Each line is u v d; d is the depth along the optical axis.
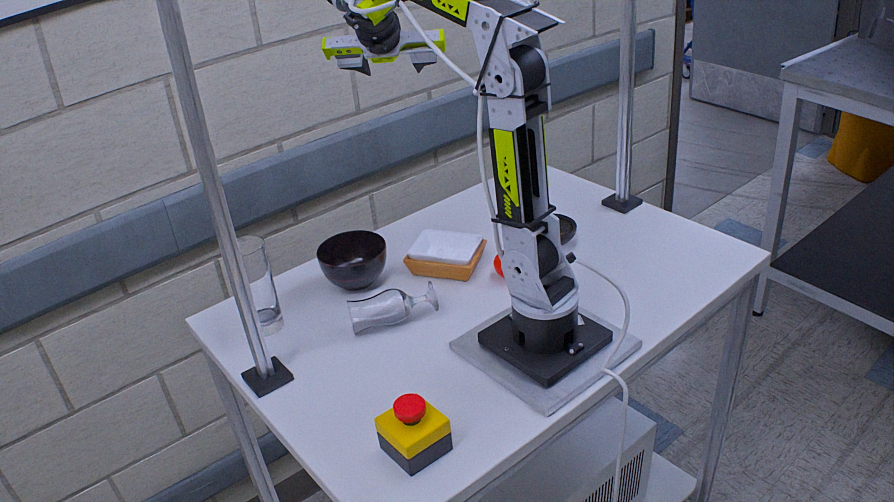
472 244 1.210
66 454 1.367
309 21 1.372
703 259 1.168
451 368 0.987
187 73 0.748
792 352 2.204
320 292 1.183
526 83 0.788
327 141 1.483
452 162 1.775
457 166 1.791
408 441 0.801
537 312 0.922
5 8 0.989
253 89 1.353
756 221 2.948
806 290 2.168
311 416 0.925
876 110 1.745
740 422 1.970
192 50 1.240
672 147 2.410
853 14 3.267
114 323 1.341
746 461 1.843
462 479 0.813
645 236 1.249
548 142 1.983
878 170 3.148
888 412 1.919
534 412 0.898
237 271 0.892
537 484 1.280
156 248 1.316
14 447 1.280
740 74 3.942
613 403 1.444
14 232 1.144
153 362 1.433
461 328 1.065
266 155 1.430
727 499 1.742
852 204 2.546
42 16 1.041
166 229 1.315
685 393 2.101
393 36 0.963
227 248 0.865
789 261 2.251
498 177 0.867
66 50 1.090
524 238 0.890
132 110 1.210
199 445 1.592
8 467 1.284
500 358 0.975
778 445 1.876
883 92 1.723
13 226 1.139
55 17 1.056
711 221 2.980
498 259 1.152
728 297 1.142
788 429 1.922
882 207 2.508
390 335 1.065
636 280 1.133
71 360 1.305
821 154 3.490
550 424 0.877
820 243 2.329
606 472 1.311
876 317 1.982
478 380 0.961
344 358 1.026
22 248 1.164
